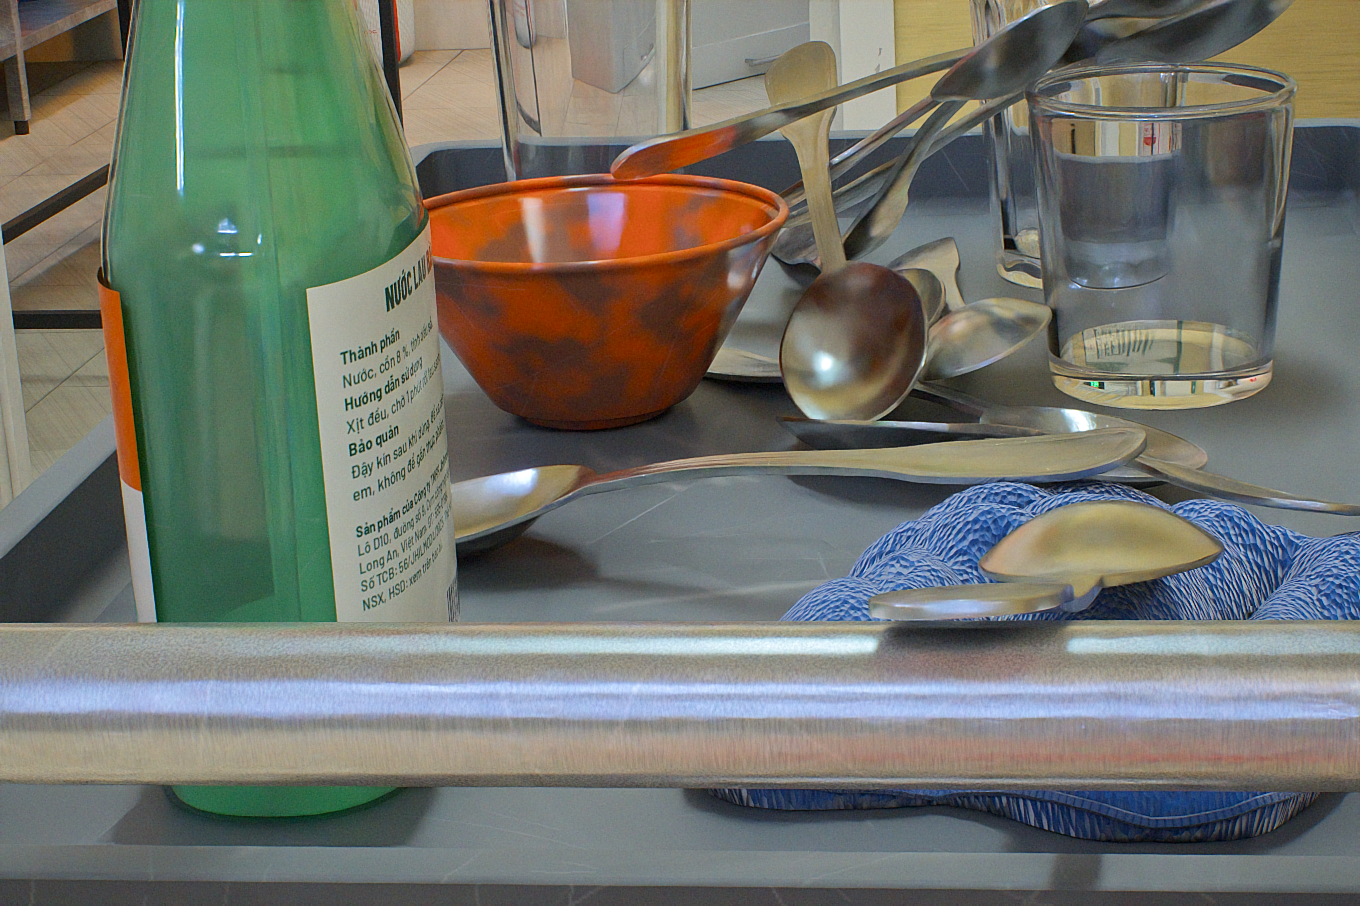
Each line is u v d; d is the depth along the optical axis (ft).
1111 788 1.178
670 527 2.295
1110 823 1.682
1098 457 1.959
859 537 2.248
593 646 1.195
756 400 2.636
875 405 2.480
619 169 2.536
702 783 1.199
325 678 1.201
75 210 16.919
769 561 2.204
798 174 3.371
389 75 16.224
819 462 2.075
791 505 2.334
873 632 1.185
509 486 2.297
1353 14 9.912
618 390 2.510
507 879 1.471
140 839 1.767
